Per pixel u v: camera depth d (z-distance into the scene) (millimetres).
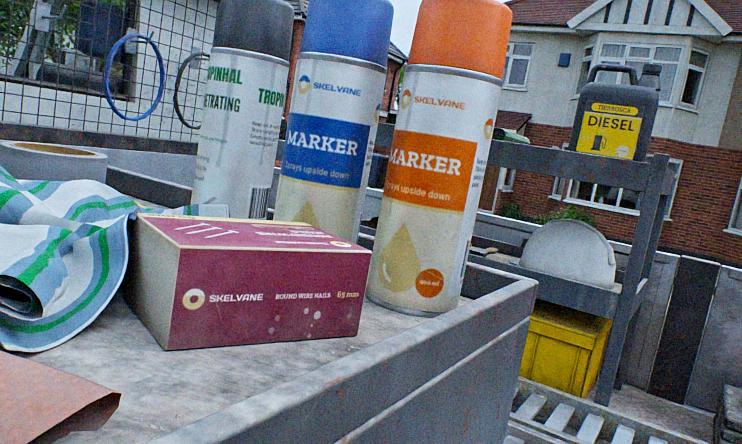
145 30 2027
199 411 218
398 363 246
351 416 219
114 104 1933
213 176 481
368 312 379
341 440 219
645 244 1296
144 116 1970
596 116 1482
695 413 1587
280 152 16767
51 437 185
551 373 1440
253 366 266
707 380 1615
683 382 1628
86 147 1856
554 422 1260
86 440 188
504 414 441
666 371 1649
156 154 2092
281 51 481
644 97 1433
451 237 383
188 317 267
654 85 1453
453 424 334
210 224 318
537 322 1446
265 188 501
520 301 405
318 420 198
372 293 404
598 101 1479
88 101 1906
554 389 1396
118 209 465
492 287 453
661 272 1665
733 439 1288
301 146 414
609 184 1331
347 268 314
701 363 1619
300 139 414
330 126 406
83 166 576
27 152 551
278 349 291
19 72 3194
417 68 378
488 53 368
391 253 390
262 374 259
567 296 1387
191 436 152
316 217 415
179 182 2210
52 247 278
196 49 2153
